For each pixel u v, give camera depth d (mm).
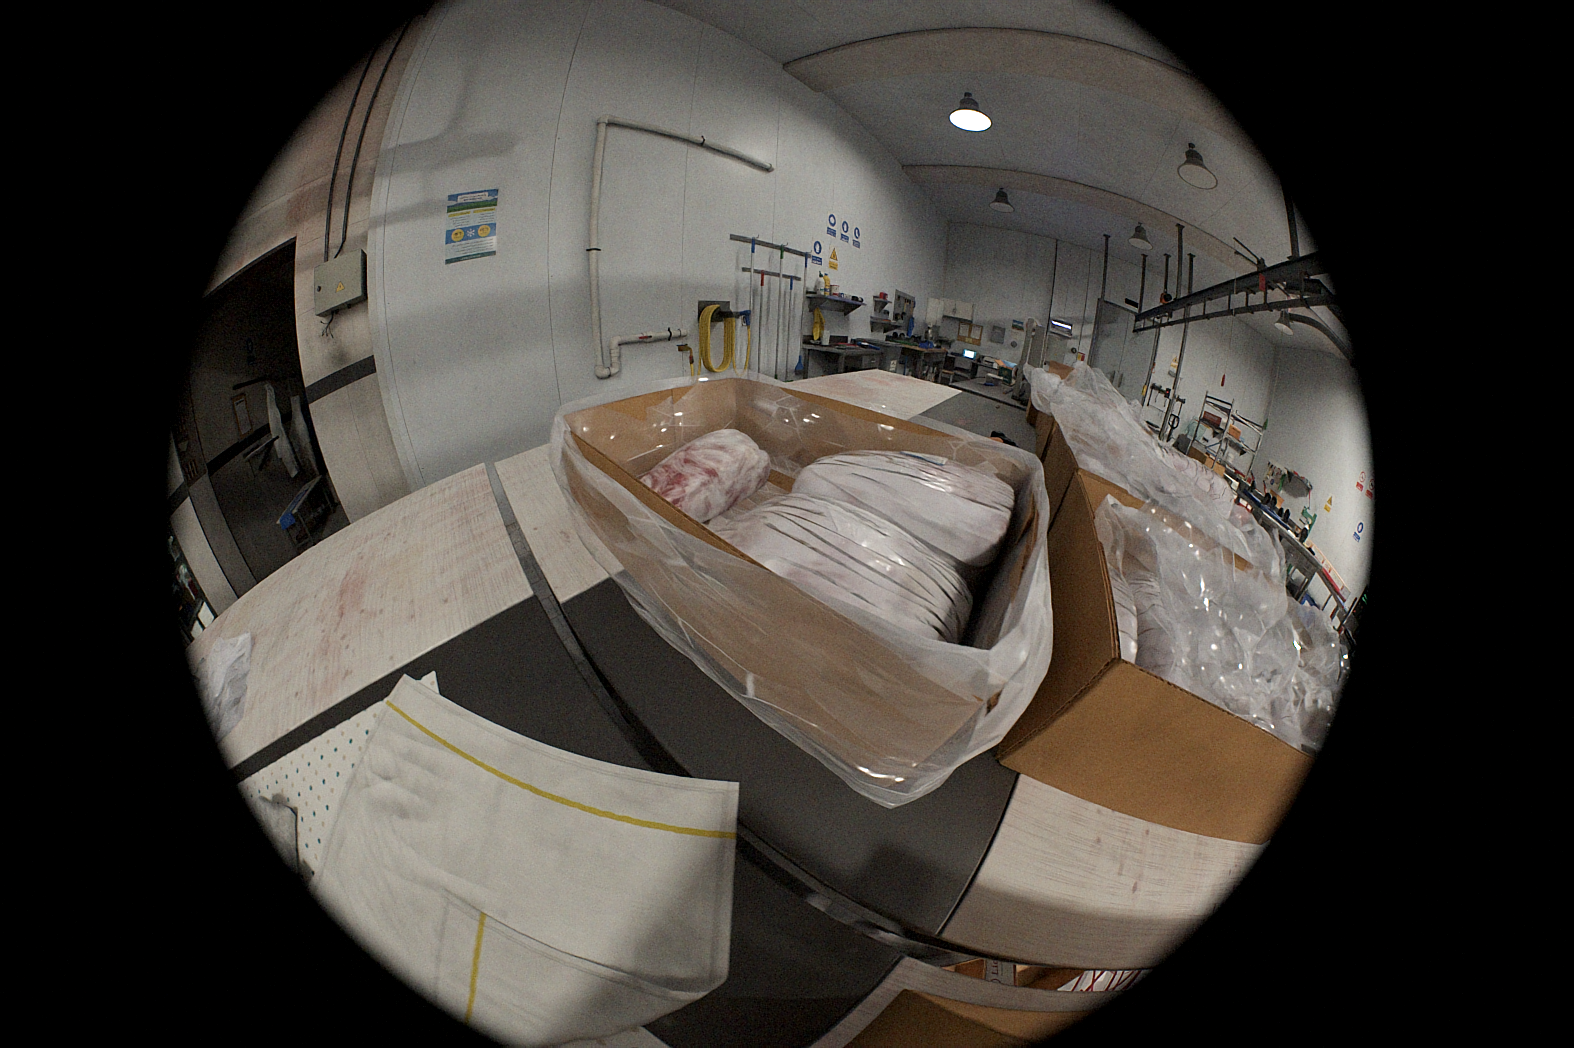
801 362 3393
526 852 118
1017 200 3225
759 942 94
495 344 1372
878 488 366
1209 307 1954
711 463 479
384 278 678
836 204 2861
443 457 1347
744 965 76
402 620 264
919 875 131
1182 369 3063
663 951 78
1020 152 1917
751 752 232
